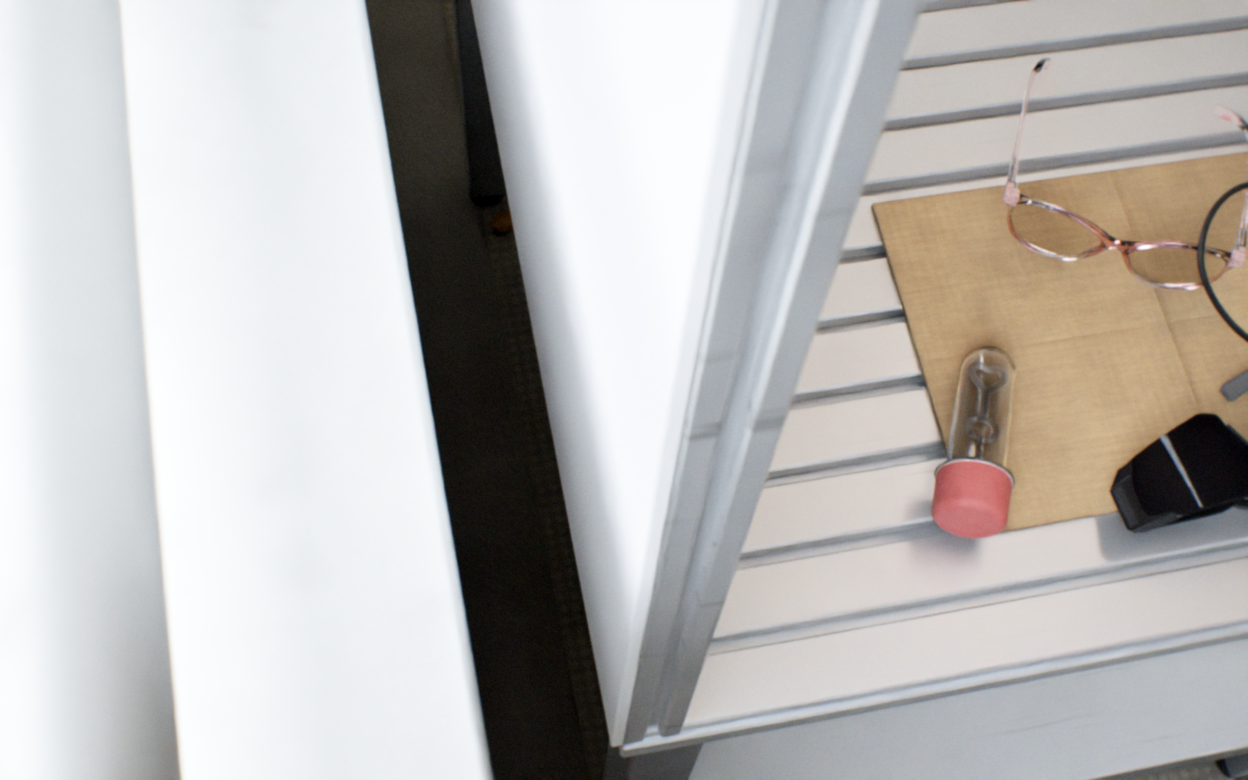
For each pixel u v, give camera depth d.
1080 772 1.287
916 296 0.874
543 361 0.812
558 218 0.613
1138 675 1.325
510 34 0.704
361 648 0.491
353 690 0.485
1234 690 1.323
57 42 0.354
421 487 0.516
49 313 0.323
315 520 0.509
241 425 0.522
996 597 0.817
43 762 0.282
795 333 0.377
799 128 0.308
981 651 0.791
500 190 1.746
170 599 0.495
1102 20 0.970
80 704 0.289
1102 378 0.857
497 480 1.632
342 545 0.506
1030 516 0.820
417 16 1.887
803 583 0.803
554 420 0.800
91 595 0.299
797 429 0.840
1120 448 0.839
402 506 0.512
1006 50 0.962
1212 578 0.813
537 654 1.554
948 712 1.304
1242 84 0.969
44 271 0.327
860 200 0.904
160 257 0.548
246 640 0.491
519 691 1.537
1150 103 0.944
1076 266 0.887
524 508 1.620
